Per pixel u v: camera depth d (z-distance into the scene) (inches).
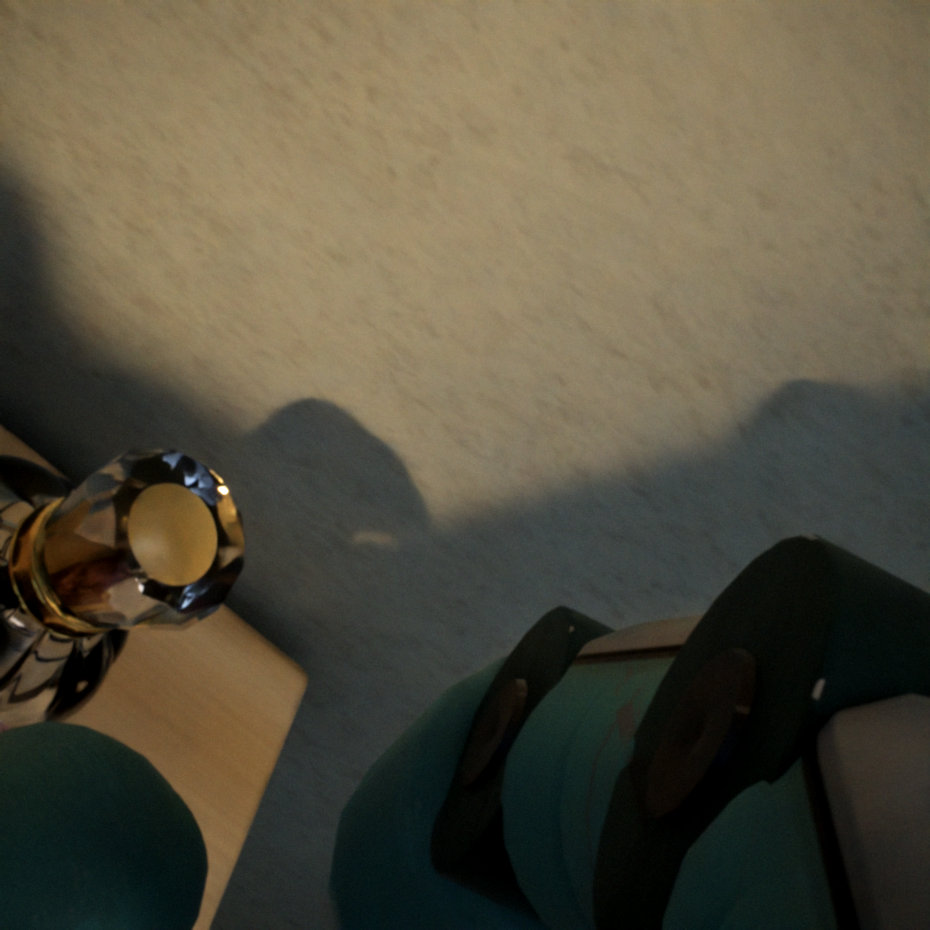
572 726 3.74
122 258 11.99
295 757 16.50
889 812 2.42
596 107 9.99
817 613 2.83
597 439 12.08
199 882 5.46
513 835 3.96
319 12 10.01
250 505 13.72
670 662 3.48
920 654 2.80
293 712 14.71
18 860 5.03
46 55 10.80
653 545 12.77
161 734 13.75
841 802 2.49
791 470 11.80
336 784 16.68
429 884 4.53
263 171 11.04
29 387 13.34
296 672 14.81
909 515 11.82
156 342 12.55
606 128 10.09
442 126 10.39
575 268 10.96
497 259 11.07
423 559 13.64
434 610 14.11
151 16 10.36
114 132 11.13
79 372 13.04
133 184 11.43
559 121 10.14
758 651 2.98
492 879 4.17
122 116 11.01
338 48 10.17
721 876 2.61
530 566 13.35
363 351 12.04
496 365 11.80
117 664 13.62
